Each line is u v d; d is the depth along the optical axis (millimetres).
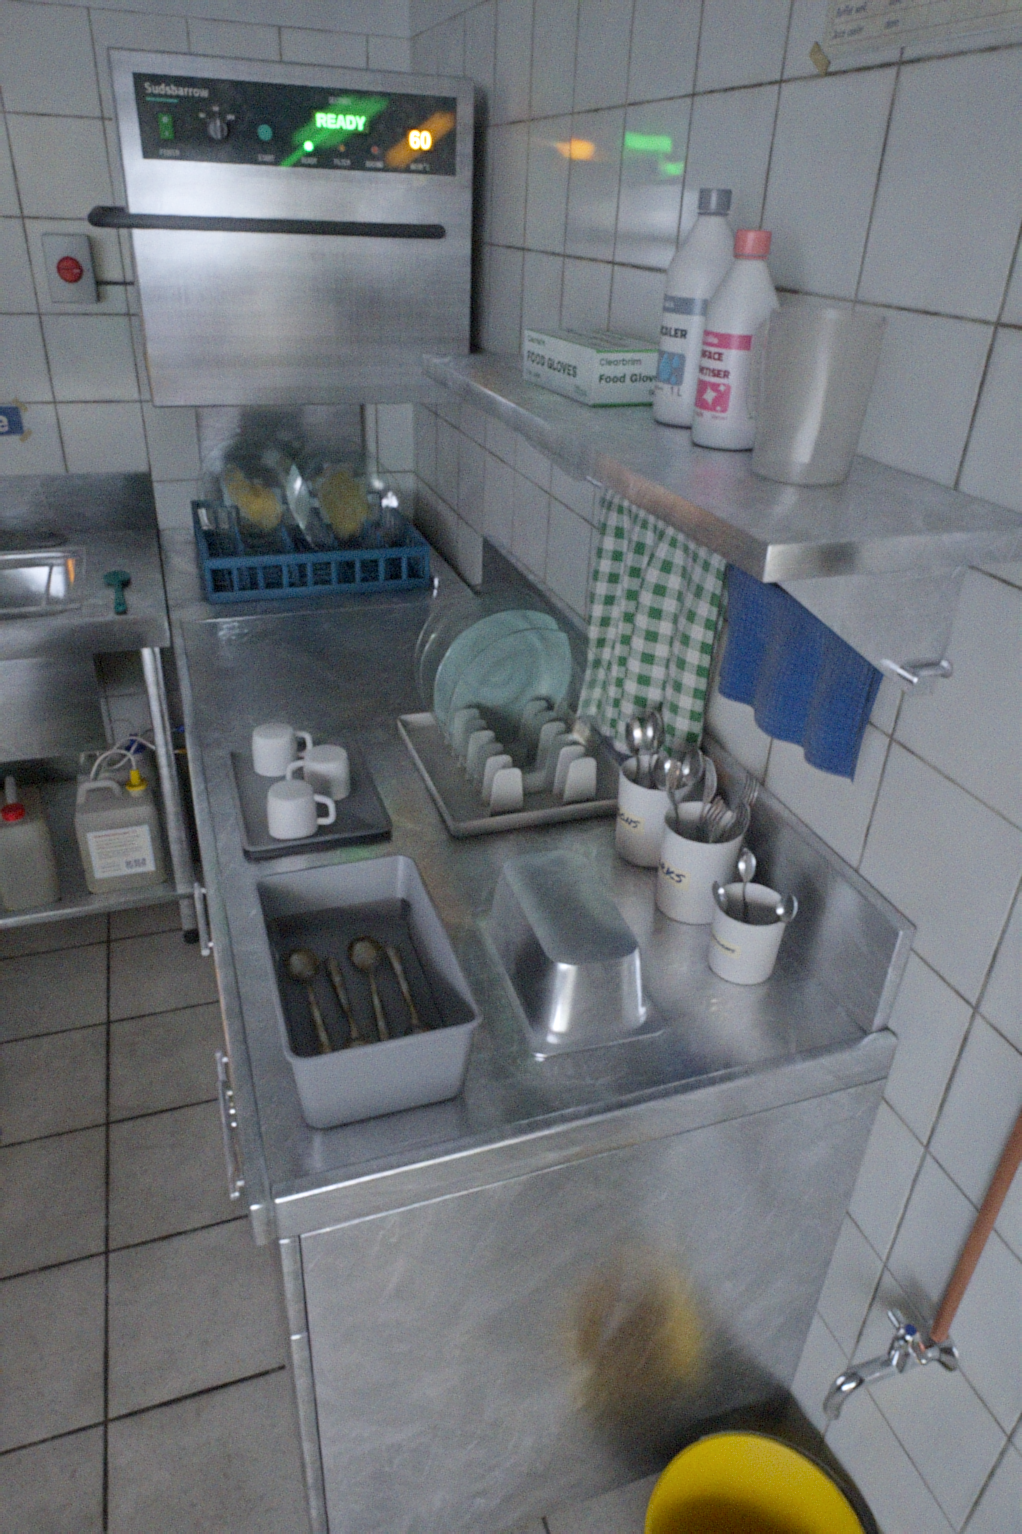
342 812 1464
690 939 1247
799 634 1079
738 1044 1093
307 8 2246
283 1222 902
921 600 917
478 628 2126
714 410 1011
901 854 1056
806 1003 1154
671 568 1340
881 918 1063
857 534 774
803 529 780
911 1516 1189
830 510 834
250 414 2558
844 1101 1112
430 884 1325
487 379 1374
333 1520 1179
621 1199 1061
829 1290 1298
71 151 2229
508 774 1435
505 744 1667
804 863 1186
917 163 914
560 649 1849
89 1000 2343
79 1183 1914
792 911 1123
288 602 2215
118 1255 1788
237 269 1839
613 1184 1043
